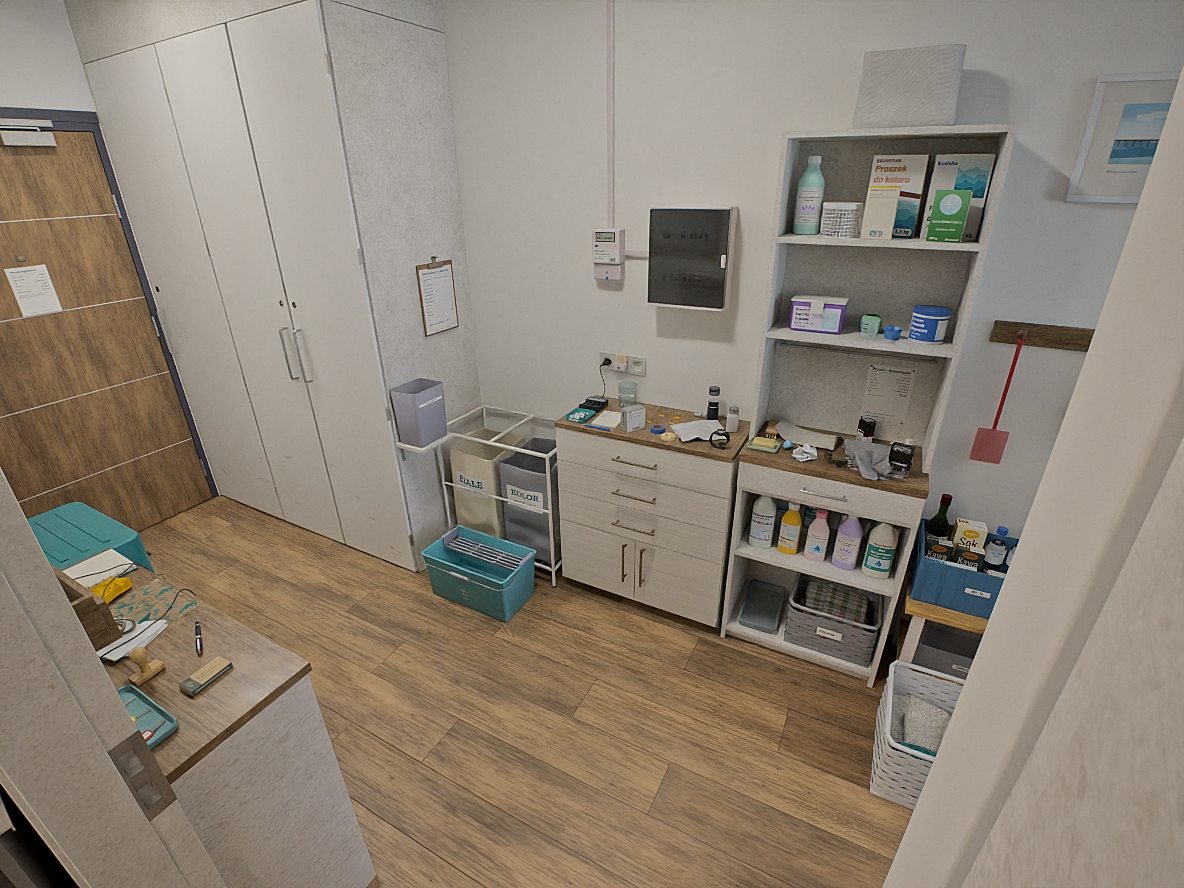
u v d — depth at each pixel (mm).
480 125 2362
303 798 1262
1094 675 131
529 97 2214
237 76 2095
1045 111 1522
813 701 2062
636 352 2425
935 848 218
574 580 2723
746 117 1883
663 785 1781
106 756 758
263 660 1215
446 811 1712
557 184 2301
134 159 2602
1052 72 1484
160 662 1187
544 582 2712
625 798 1744
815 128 1802
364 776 1818
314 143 2028
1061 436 165
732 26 1800
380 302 2263
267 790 1169
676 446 2089
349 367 2417
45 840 736
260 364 2736
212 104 2206
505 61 2203
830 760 1846
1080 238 1590
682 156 2029
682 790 1765
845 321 1975
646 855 1590
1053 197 1585
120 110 2513
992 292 1743
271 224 2308
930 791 231
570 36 2051
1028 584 175
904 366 1939
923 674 1890
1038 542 172
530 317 2617
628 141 2099
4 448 2549
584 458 2323
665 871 1551
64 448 2757
